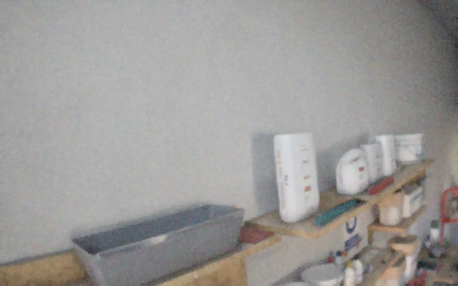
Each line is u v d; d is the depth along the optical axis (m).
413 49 2.199
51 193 0.621
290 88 1.129
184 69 0.848
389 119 1.723
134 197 0.743
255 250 0.739
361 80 1.505
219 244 0.694
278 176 0.894
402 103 1.898
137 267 0.566
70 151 0.653
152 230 0.713
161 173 0.793
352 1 1.528
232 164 0.940
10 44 0.569
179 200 0.822
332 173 1.284
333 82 1.323
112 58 0.720
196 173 0.859
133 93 0.753
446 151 2.808
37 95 0.609
